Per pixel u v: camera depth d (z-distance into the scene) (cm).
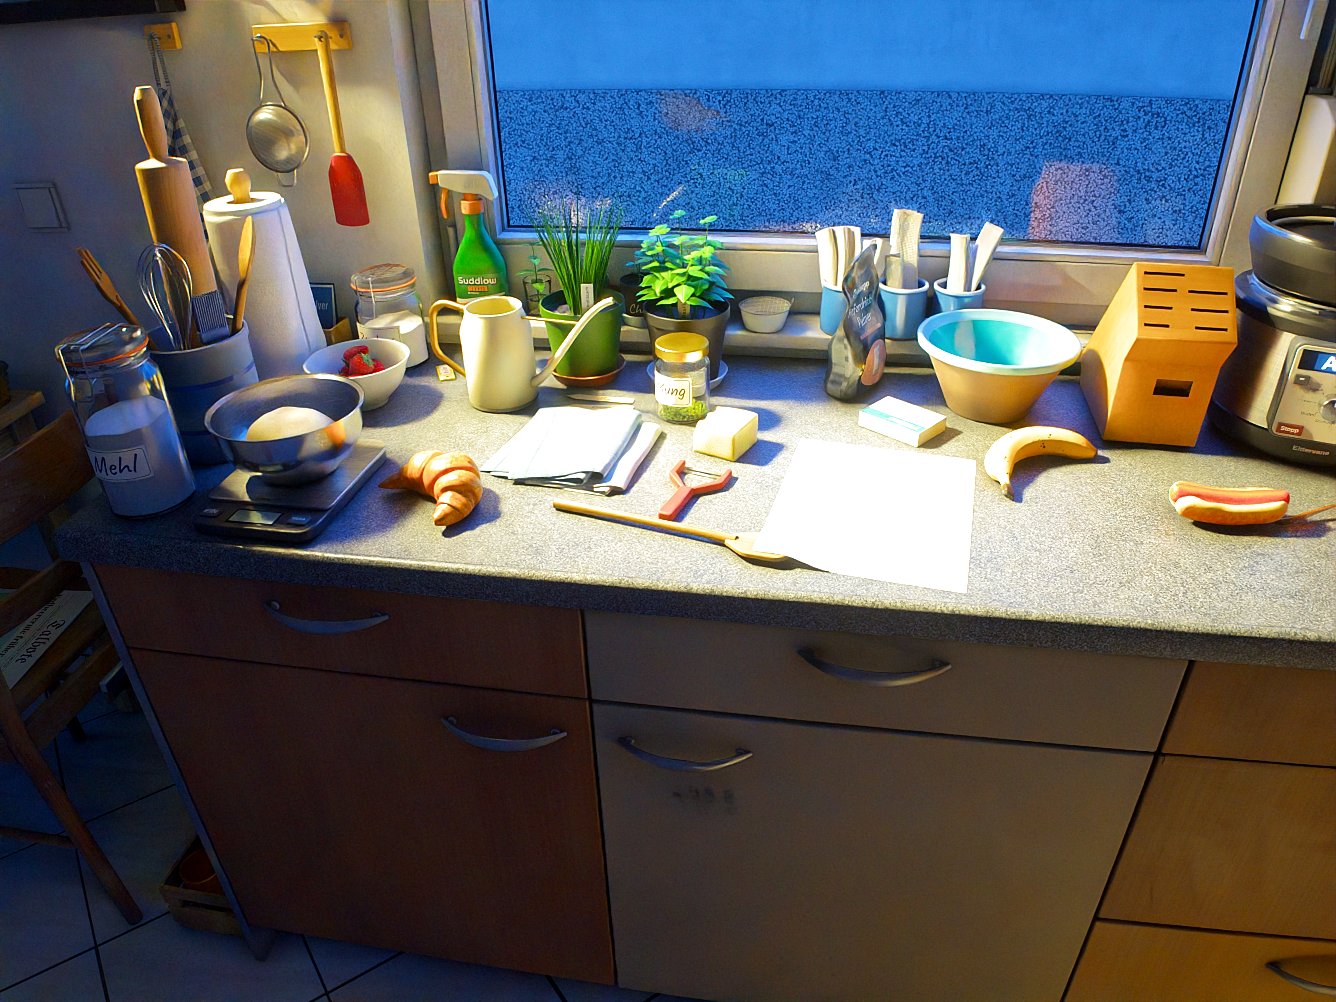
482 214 143.2
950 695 96.4
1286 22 111.8
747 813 110.9
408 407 129.6
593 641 100.7
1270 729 91.9
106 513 107.3
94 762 188.5
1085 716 94.9
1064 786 100.4
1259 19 113.8
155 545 102.0
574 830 118.0
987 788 102.4
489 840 122.1
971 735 98.8
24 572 169.2
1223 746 94.0
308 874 133.9
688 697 102.6
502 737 111.1
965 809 104.6
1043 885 109.2
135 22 131.0
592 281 130.0
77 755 190.2
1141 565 93.7
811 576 93.6
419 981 147.3
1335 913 104.0
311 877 134.2
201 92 135.0
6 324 162.9
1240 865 102.4
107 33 132.5
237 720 118.2
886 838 109.2
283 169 134.9
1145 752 96.5
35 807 178.2
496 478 112.0
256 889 138.7
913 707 98.0
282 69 131.4
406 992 145.6
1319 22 107.0
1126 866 105.3
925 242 135.8
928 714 98.2
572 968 134.9
